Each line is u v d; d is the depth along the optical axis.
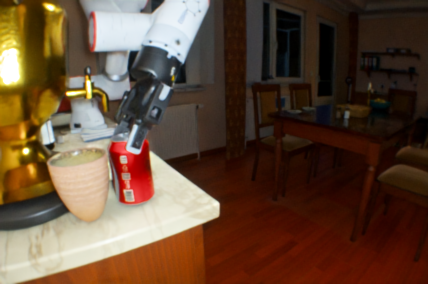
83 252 0.252
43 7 0.251
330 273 1.116
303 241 1.406
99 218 0.315
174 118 2.550
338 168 2.530
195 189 0.409
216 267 1.229
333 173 2.406
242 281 1.123
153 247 0.335
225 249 1.377
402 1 3.355
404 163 1.563
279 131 1.727
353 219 1.579
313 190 2.067
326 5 3.938
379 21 4.230
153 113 0.338
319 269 1.156
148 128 0.321
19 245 0.236
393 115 1.693
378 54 4.458
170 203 0.363
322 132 1.446
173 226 0.324
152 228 0.305
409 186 1.116
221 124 3.105
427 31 3.432
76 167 0.255
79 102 0.846
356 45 4.192
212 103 2.946
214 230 1.567
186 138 2.699
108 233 0.283
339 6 4.107
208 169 2.622
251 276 1.155
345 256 1.225
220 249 1.378
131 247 0.291
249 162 2.805
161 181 0.441
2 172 0.288
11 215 0.259
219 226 1.611
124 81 0.922
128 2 0.671
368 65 4.527
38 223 0.280
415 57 3.787
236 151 2.830
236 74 2.570
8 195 0.268
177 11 0.351
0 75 0.226
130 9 0.694
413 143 3.350
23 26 0.232
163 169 0.498
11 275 0.198
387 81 4.428
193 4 0.364
